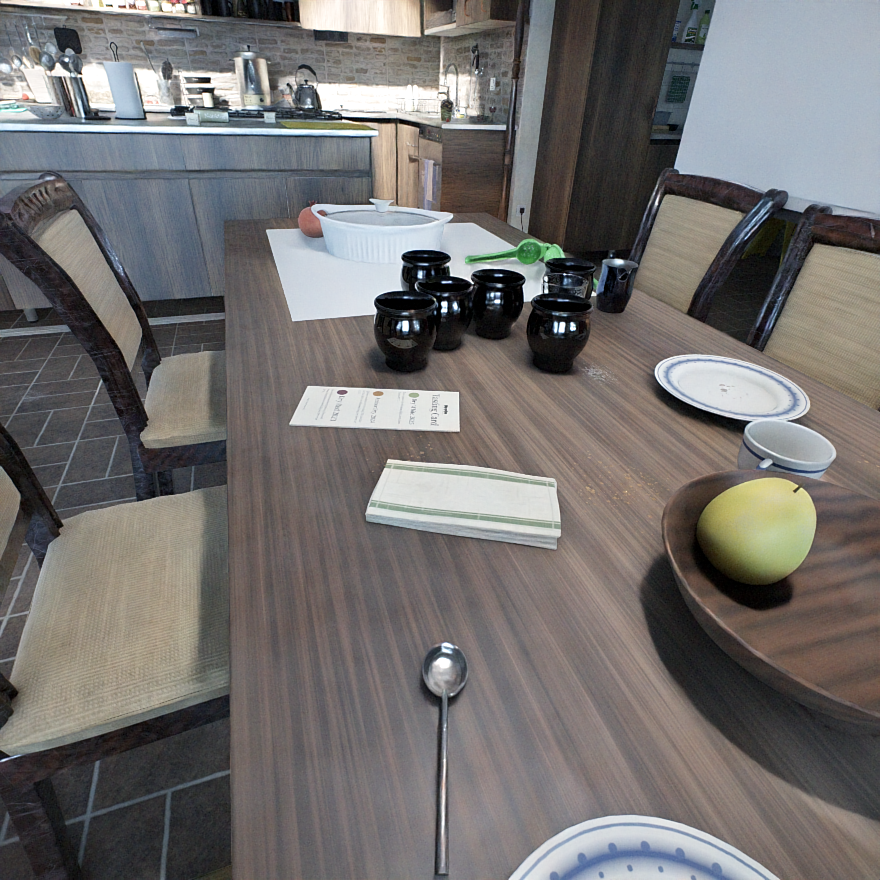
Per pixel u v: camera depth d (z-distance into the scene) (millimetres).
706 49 1644
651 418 696
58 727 626
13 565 742
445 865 282
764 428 582
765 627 404
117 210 2584
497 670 385
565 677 382
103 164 2472
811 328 1159
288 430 640
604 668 390
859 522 459
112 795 976
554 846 279
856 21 1252
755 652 324
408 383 753
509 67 4029
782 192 1352
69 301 964
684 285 1588
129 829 933
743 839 302
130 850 908
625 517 530
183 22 4519
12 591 1349
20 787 685
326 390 722
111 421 2027
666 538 405
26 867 883
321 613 421
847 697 354
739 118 1575
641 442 647
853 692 358
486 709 360
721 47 1594
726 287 3787
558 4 3612
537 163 4170
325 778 321
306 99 3300
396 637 405
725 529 414
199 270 2847
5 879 869
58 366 2389
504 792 318
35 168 2400
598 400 732
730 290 3730
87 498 1655
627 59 3442
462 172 4099
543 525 497
